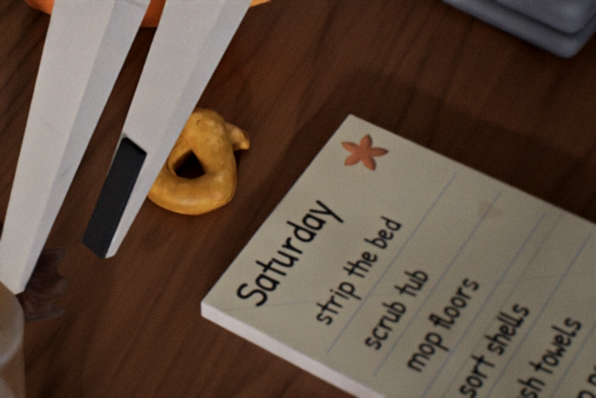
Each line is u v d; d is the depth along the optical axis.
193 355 0.593
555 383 0.570
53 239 0.629
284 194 0.638
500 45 0.682
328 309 0.593
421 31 0.689
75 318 0.606
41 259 0.569
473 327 0.586
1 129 0.666
